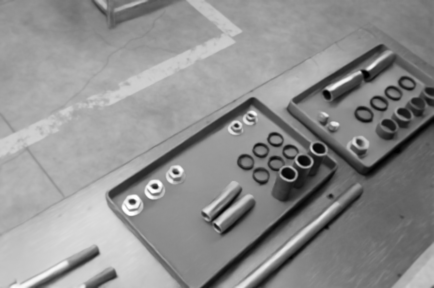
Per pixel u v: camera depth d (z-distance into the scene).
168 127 1.737
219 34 2.085
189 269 0.528
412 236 0.593
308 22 2.215
